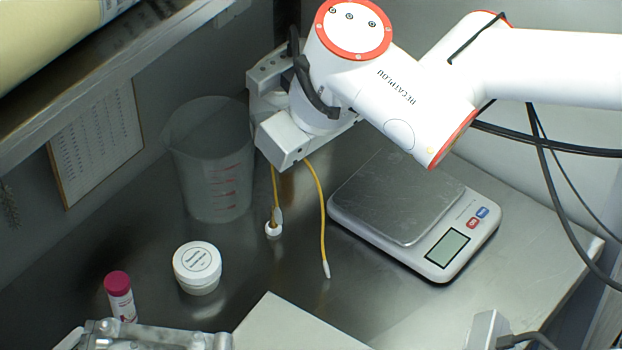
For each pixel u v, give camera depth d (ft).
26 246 4.321
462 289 4.423
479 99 3.402
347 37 3.245
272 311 4.299
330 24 3.252
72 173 4.116
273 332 4.230
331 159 4.893
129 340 3.650
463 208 4.622
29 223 4.261
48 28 2.523
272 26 5.114
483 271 4.491
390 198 4.596
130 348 3.552
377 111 3.283
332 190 4.765
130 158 4.418
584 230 4.667
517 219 4.695
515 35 3.326
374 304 4.354
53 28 2.537
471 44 3.406
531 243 4.605
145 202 4.672
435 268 4.394
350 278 4.439
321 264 4.482
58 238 4.496
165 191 4.720
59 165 4.020
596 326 5.747
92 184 4.268
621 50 3.045
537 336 2.754
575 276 4.491
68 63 2.729
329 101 3.437
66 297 4.303
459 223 4.563
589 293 4.981
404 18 4.627
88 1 2.599
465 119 3.237
